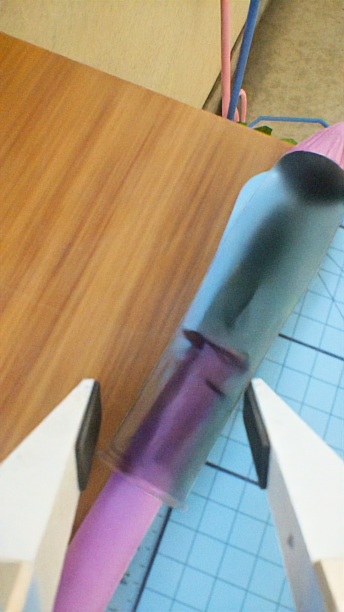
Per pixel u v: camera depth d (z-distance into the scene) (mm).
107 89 198
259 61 1164
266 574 144
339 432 158
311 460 108
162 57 615
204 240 179
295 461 108
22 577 76
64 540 106
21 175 184
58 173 185
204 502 149
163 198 184
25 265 173
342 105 1135
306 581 86
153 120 195
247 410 140
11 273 172
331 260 176
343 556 83
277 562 145
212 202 184
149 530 146
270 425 122
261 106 1124
